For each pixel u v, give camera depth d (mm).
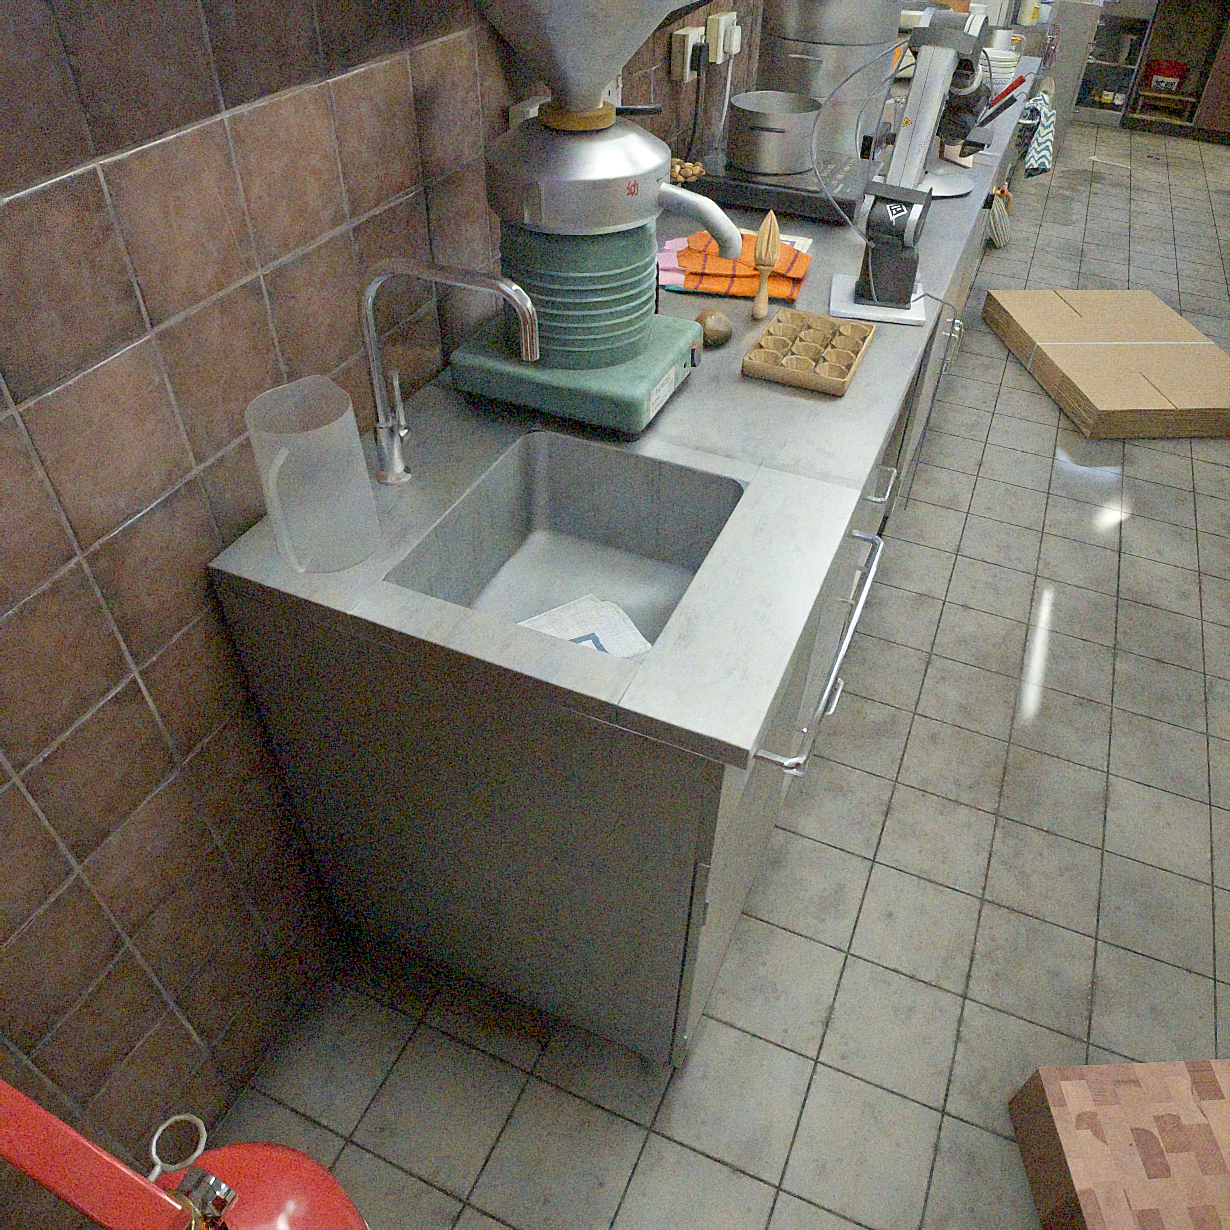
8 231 693
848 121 1996
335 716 1088
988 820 1770
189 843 1108
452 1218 1260
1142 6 5169
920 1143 1338
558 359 1173
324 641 996
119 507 873
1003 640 2144
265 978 1352
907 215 1399
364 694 1029
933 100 1341
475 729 980
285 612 993
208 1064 1272
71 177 729
